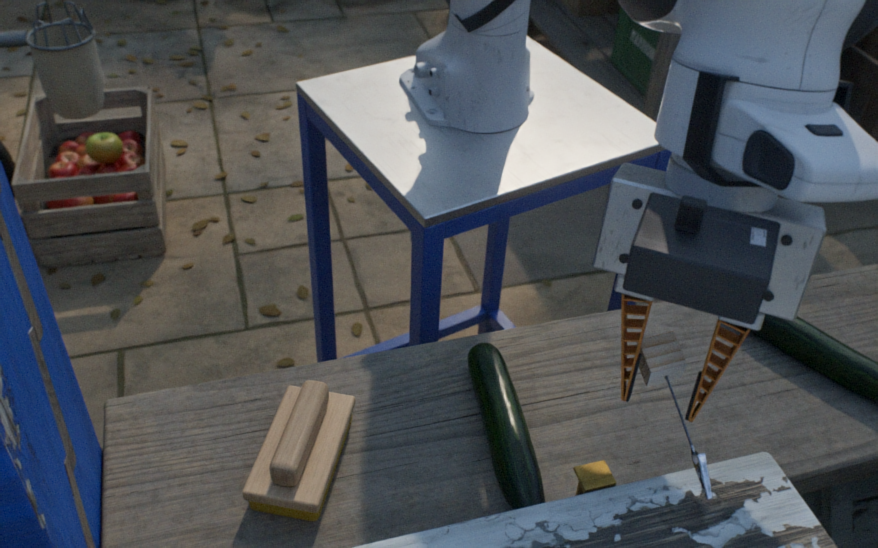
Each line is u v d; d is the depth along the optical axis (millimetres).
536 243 2375
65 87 1697
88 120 2440
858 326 898
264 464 693
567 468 739
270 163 2635
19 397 508
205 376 1937
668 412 794
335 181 2574
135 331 2040
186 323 2069
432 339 1182
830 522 870
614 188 489
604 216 497
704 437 772
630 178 491
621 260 501
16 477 484
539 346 855
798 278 468
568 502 542
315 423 703
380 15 3544
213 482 713
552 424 777
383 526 687
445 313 2138
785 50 413
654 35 2522
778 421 791
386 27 3455
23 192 2045
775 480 562
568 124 1225
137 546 664
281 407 740
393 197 1100
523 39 1151
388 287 2203
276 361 1985
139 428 754
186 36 3309
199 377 1934
